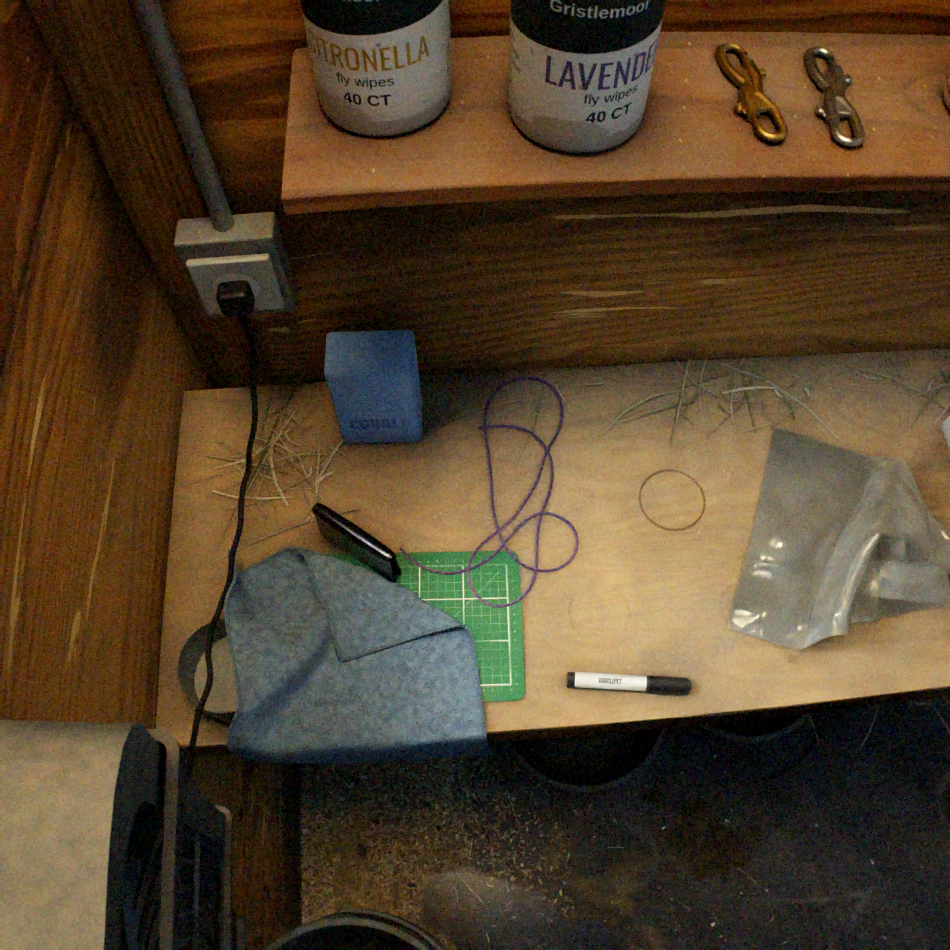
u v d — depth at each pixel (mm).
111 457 859
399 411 1000
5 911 174
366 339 946
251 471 1059
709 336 1078
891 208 872
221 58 666
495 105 625
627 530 1017
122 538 874
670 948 1540
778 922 1554
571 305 1004
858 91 634
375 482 1050
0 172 645
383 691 928
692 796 1671
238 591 947
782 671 936
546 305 1001
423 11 526
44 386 715
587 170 594
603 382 1110
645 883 1597
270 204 823
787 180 596
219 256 832
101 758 201
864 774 1678
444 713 916
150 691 917
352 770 1708
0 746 199
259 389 1113
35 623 669
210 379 1254
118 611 848
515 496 1039
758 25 665
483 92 632
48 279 730
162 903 250
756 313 1037
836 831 1629
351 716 916
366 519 1028
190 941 388
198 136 712
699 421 1082
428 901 1590
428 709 918
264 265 835
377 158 602
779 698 922
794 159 599
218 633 943
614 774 1644
